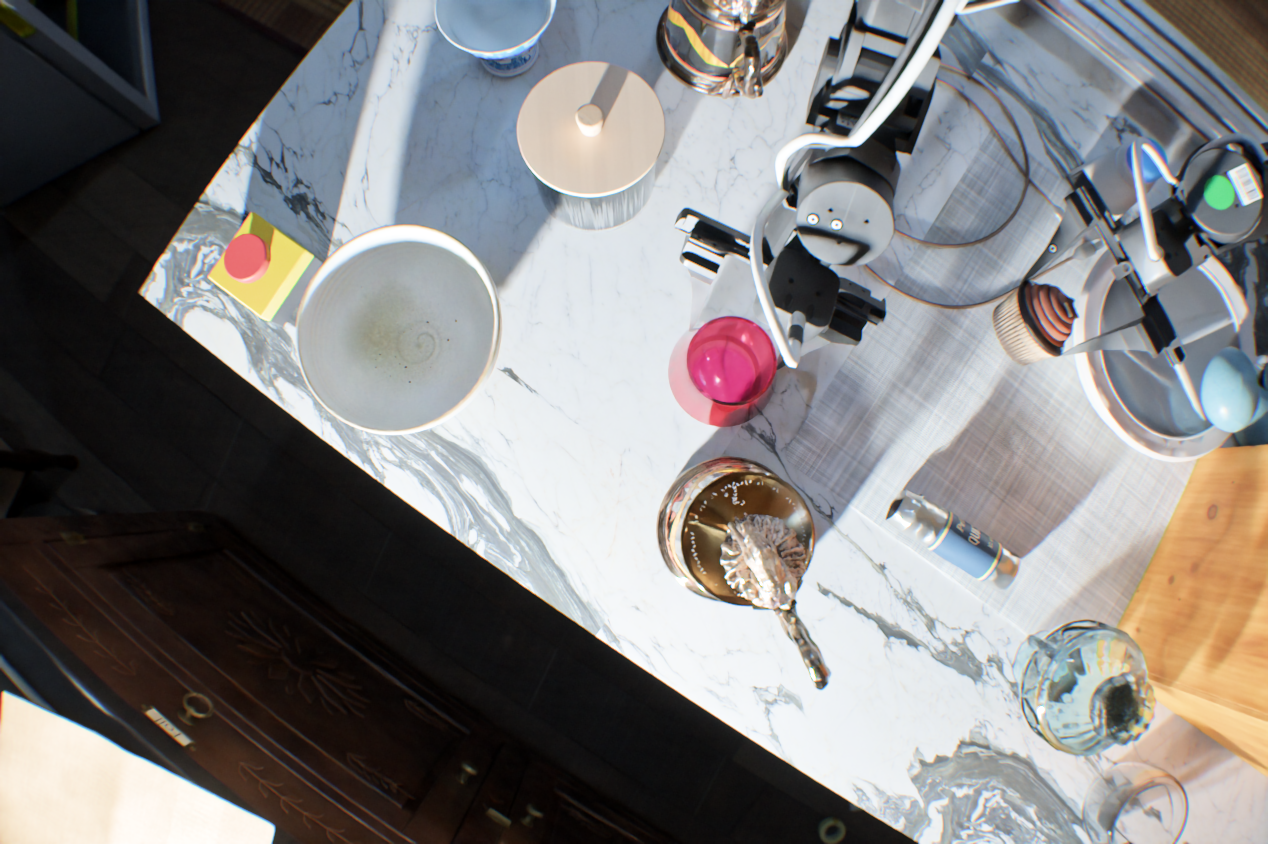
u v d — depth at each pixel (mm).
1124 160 698
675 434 782
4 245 1668
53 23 1215
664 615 777
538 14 741
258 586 1422
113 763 729
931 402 781
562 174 658
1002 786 770
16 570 872
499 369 785
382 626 1638
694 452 782
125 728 739
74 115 1471
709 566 641
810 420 781
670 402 783
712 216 789
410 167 791
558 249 788
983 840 768
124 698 826
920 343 783
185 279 789
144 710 833
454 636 1637
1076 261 785
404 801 1073
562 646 1636
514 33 751
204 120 1674
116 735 739
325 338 732
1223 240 552
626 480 781
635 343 785
